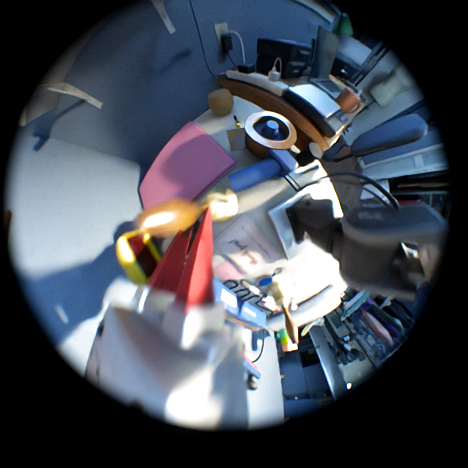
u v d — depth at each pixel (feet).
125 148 0.637
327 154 0.988
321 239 0.217
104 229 0.273
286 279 0.509
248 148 0.505
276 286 0.490
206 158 0.562
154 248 0.228
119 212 0.487
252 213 0.558
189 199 0.604
